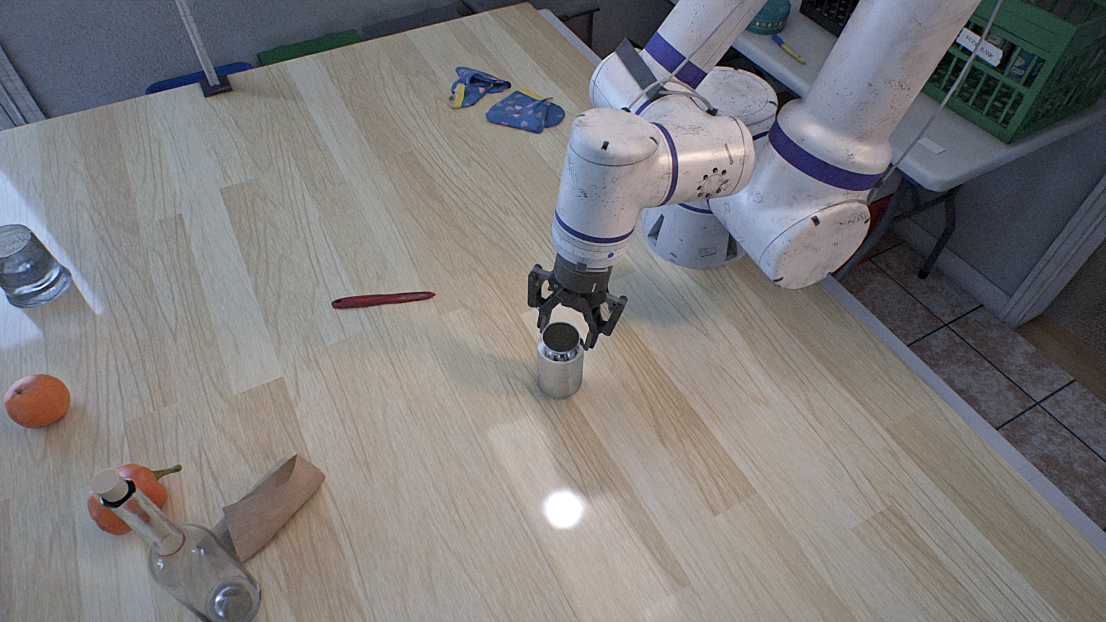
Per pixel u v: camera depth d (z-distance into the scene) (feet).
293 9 6.919
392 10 7.422
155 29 6.438
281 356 3.585
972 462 3.229
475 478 3.157
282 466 3.101
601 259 2.791
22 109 6.319
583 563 2.914
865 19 2.677
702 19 2.797
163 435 3.286
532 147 4.717
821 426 3.345
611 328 3.133
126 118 4.892
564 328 3.335
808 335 3.700
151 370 3.522
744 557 2.936
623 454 3.241
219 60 6.899
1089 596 2.845
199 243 4.105
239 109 4.972
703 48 2.846
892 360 3.600
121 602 2.799
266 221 4.230
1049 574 2.901
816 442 3.290
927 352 7.027
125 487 2.022
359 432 3.304
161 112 4.941
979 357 6.992
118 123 4.853
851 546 2.970
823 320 3.767
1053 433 6.441
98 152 4.645
